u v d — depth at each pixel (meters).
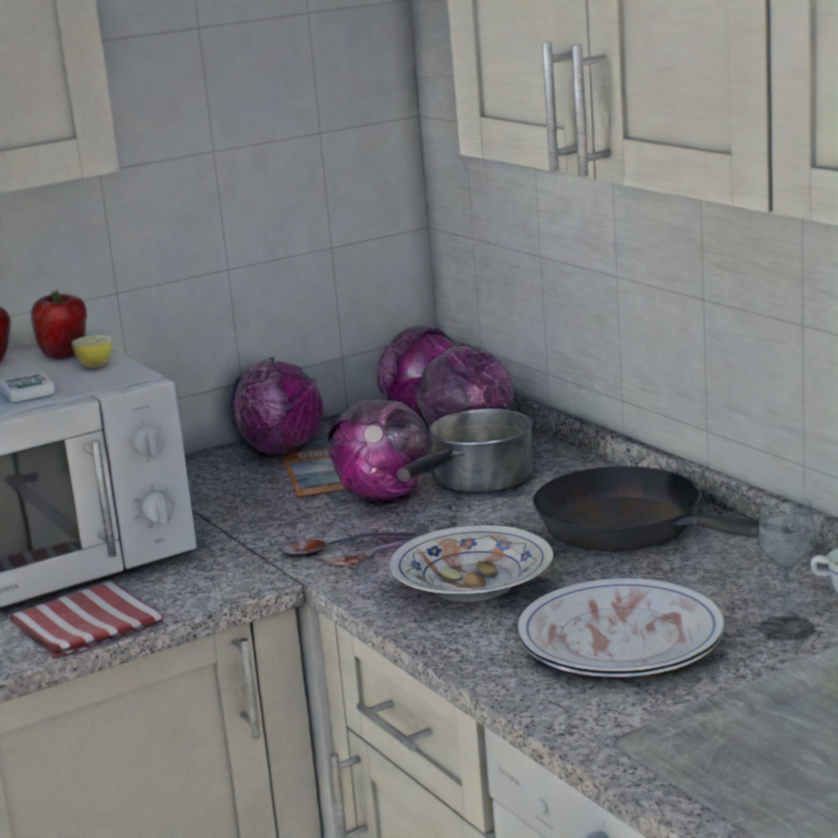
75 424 2.267
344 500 2.585
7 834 2.182
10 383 2.307
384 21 2.857
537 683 1.972
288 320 2.896
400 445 2.488
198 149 2.732
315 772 2.435
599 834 1.803
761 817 1.664
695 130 1.826
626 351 2.579
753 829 1.643
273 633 2.326
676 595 2.109
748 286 2.302
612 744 1.826
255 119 2.773
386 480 2.490
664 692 1.926
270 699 2.349
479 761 2.013
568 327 2.698
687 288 2.416
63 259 2.655
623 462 2.624
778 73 1.685
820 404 2.234
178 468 2.365
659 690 1.932
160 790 2.299
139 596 2.304
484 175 2.804
